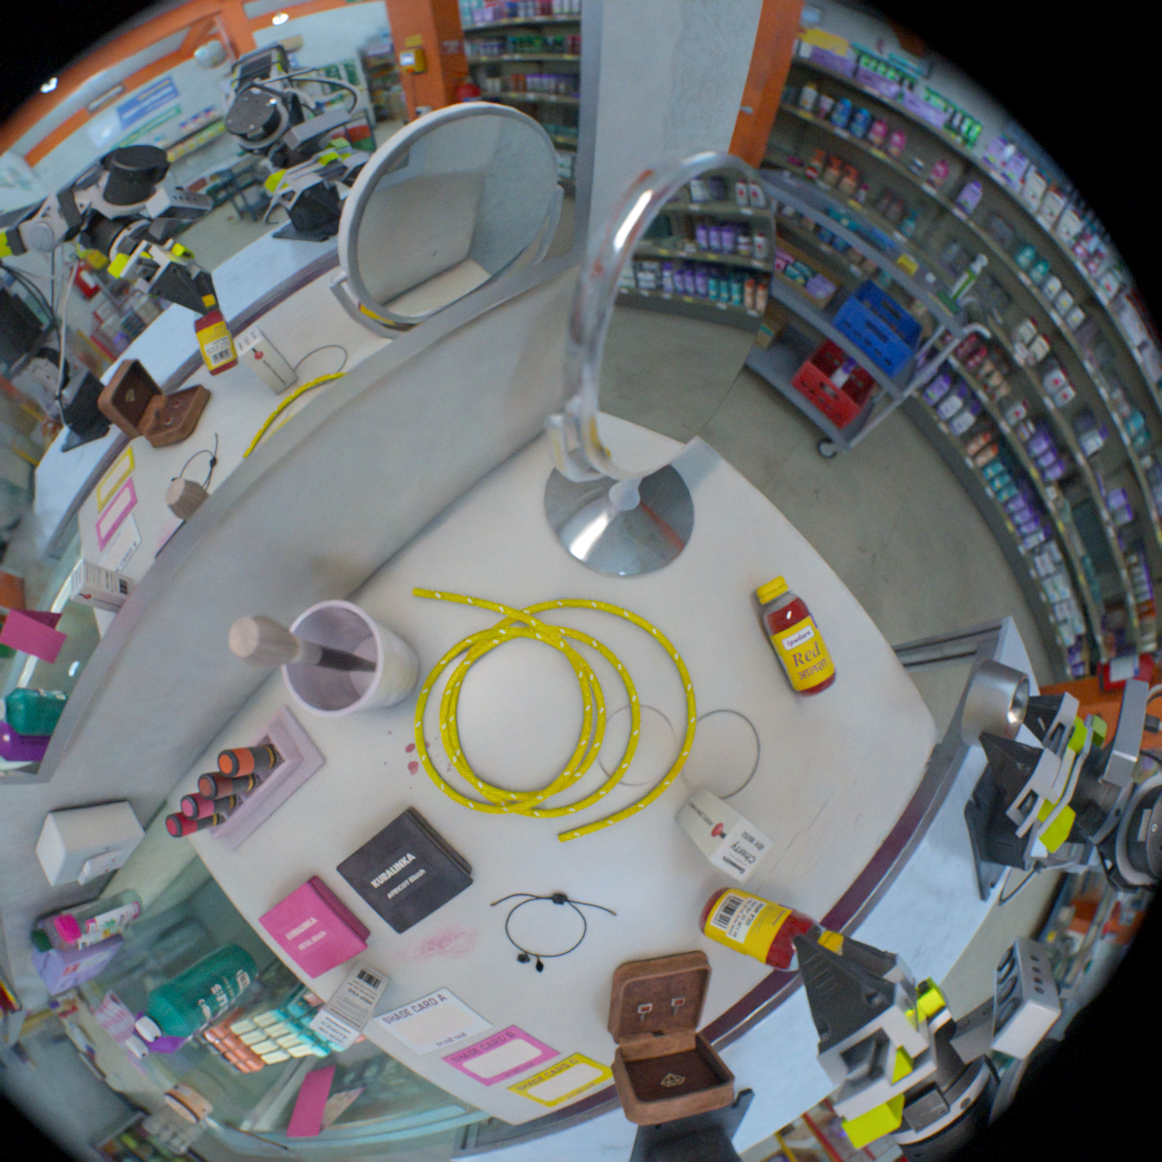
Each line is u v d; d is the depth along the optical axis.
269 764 0.237
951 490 1.259
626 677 0.266
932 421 1.235
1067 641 0.778
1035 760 0.091
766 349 1.275
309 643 0.171
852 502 1.261
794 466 1.305
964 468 1.193
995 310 0.516
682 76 0.071
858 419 1.188
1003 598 1.104
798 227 1.059
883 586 1.177
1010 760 0.112
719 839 0.182
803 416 1.362
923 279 0.523
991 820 0.181
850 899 0.234
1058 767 0.070
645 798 0.248
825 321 0.883
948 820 0.205
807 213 0.574
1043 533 0.813
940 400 1.142
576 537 0.289
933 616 1.130
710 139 0.130
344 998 0.178
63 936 0.116
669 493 0.292
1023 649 0.231
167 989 0.129
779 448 1.325
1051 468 0.614
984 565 1.156
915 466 1.295
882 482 1.279
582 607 0.282
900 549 1.206
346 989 0.188
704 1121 0.136
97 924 0.161
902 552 1.202
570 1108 0.189
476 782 0.250
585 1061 0.193
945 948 0.156
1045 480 0.681
